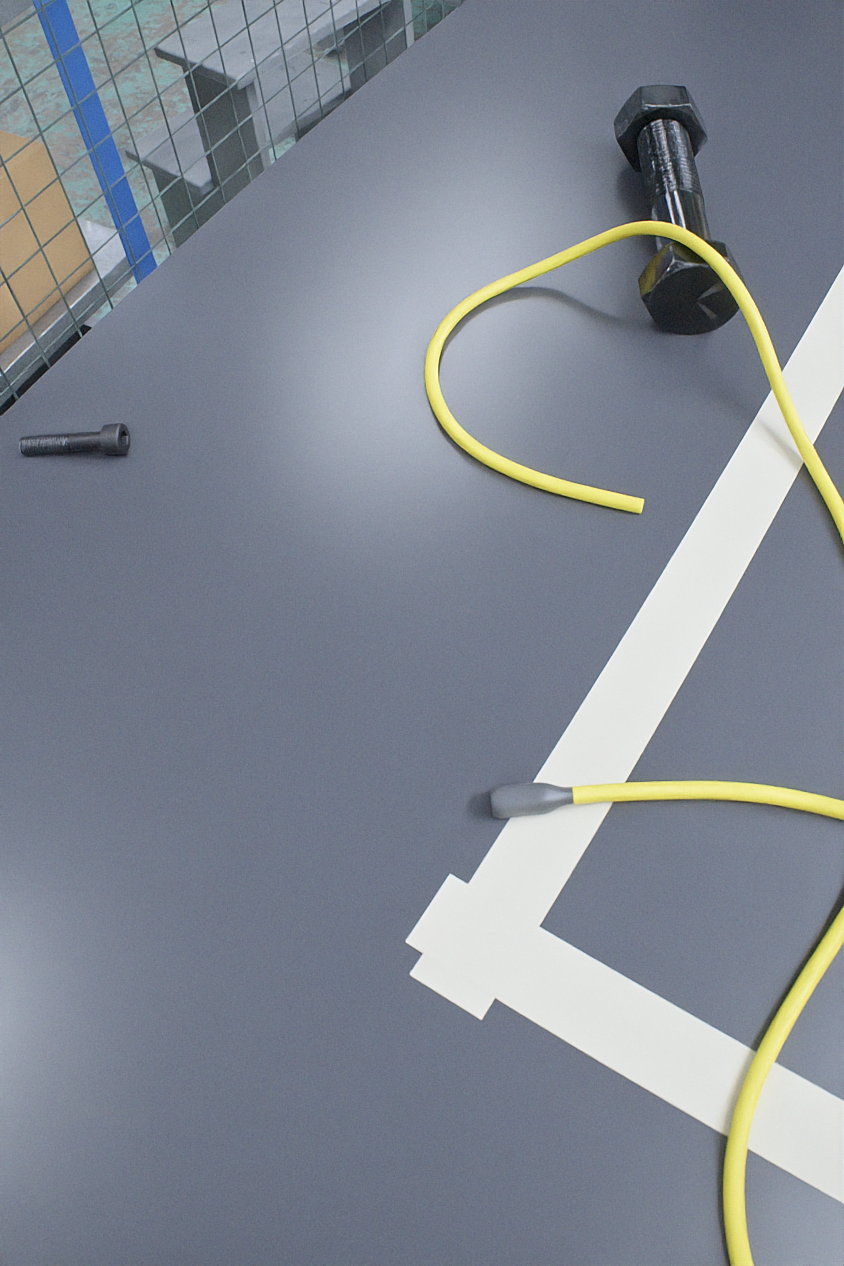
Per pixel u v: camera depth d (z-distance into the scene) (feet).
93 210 6.497
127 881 1.063
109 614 1.239
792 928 0.980
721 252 1.298
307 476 1.323
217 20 4.569
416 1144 0.908
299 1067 0.953
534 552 1.234
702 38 1.812
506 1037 0.953
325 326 1.465
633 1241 0.848
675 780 1.072
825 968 0.943
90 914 1.047
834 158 1.594
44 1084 0.958
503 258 1.512
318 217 1.600
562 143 1.656
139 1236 0.880
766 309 1.418
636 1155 0.887
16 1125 0.939
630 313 1.431
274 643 1.199
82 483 1.352
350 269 1.526
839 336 1.381
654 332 1.408
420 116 1.730
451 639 1.182
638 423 1.325
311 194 1.634
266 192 1.648
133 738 1.150
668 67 1.763
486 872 1.038
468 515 1.270
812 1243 0.832
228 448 1.360
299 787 1.104
